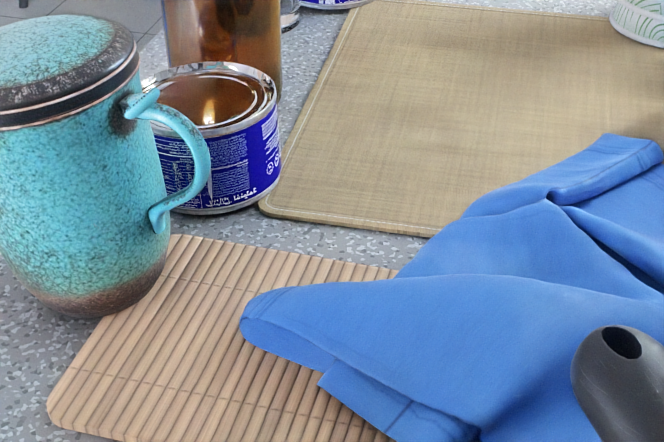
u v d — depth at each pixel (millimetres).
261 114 481
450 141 554
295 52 651
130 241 405
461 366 369
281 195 510
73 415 384
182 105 496
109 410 386
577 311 381
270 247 479
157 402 390
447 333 378
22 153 367
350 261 470
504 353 368
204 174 382
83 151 374
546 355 370
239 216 500
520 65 630
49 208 381
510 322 375
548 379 371
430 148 548
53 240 390
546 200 460
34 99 355
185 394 393
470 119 574
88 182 381
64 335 428
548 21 684
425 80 613
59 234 389
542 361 369
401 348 381
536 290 387
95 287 408
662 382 266
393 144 551
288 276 454
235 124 471
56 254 395
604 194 507
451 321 380
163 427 379
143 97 369
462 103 589
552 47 651
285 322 401
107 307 422
